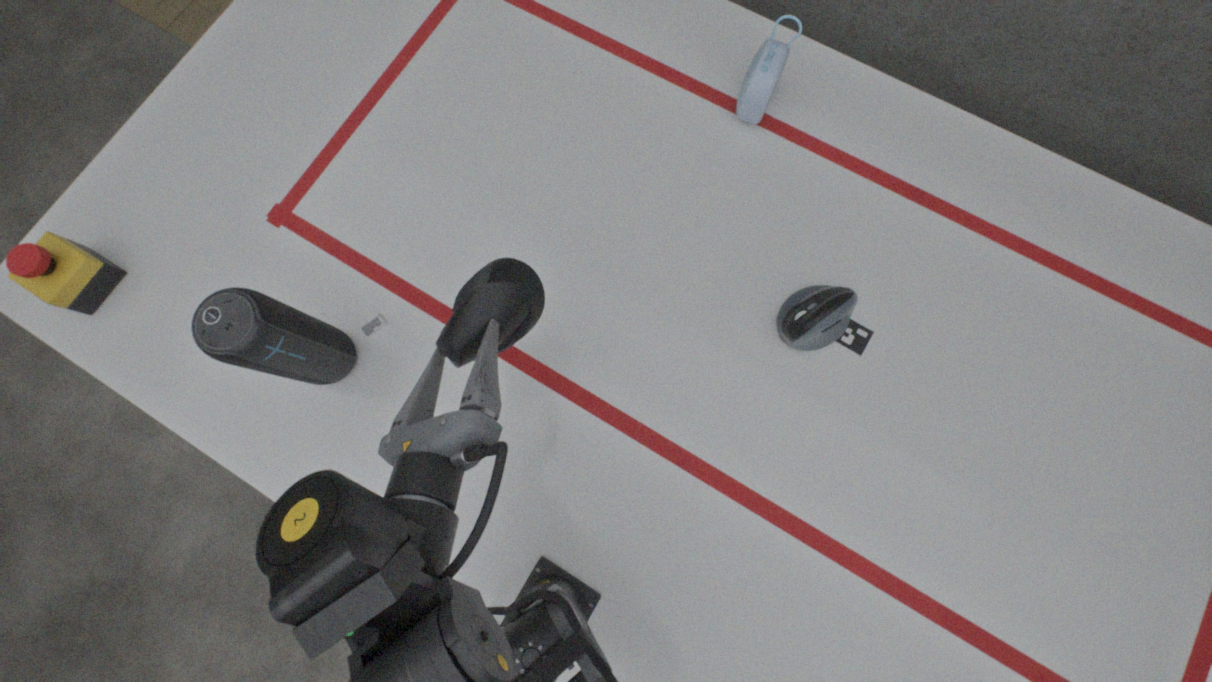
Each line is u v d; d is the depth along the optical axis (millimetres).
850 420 607
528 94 710
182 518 1350
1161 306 629
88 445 1396
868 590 567
